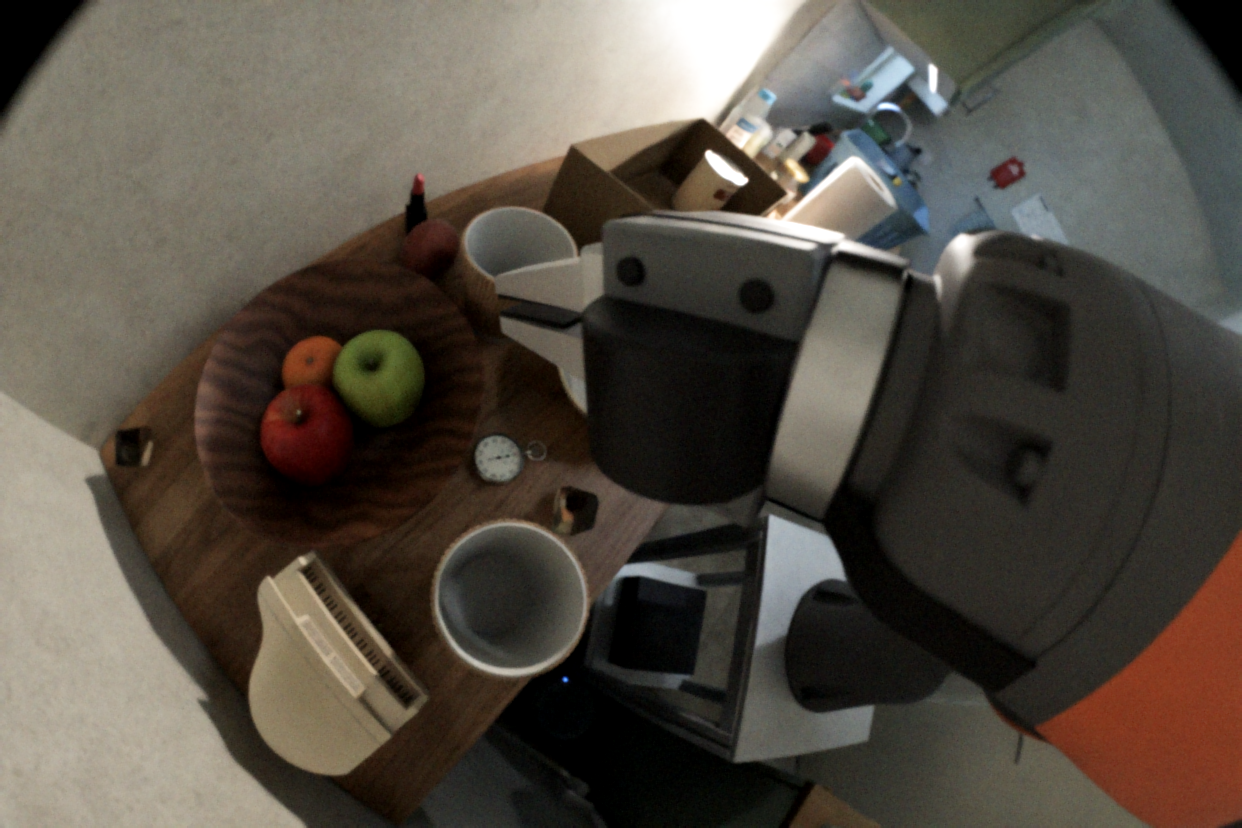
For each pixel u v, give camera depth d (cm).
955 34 28.3
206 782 10.9
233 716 18.4
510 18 21.2
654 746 91.8
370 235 35.3
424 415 32.3
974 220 178.8
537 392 40.3
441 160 35.0
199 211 15.4
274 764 18.5
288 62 11.5
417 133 28.6
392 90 21.4
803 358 6.5
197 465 23.5
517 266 37.8
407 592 30.8
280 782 17.4
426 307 31.1
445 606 25.9
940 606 5.3
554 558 28.5
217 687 19.0
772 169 82.0
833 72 72.9
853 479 7.0
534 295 11.9
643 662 106.9
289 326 26.5
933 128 156.1
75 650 6.6
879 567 6.0
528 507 37.3
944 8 24.9
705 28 36.6
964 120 137.1
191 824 7.4
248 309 22.6
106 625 10.4
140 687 10.7
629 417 7.2
